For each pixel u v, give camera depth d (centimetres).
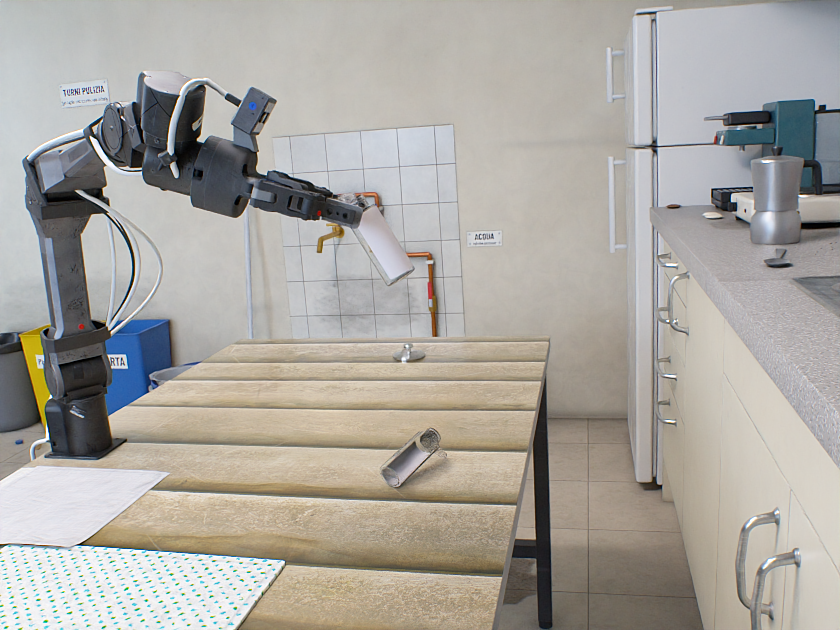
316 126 305.8
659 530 217.9
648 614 179.5
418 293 312.5
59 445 113.3
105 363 112.4
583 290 298.9
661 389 231.5
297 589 74.4
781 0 261.6
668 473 216.4
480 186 297.9
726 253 128.3
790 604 82.9
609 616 179.9
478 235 302.2
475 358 151.5
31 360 326.8
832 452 55.6
